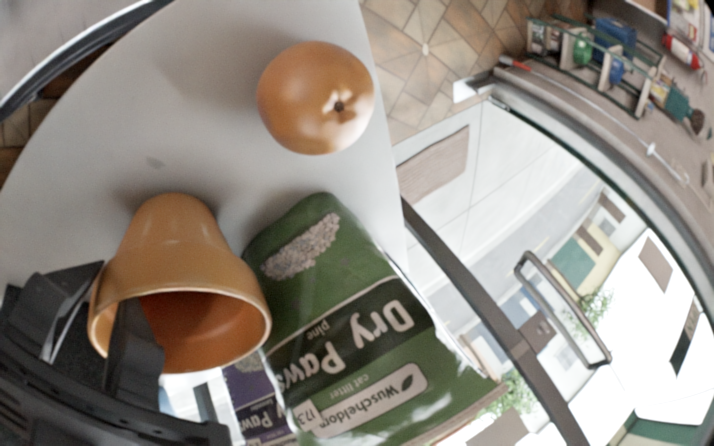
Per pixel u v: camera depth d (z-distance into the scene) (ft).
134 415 0.207
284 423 1.028
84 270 0.319
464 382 0.544
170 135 0.592
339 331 0.646
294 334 0.698
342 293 0.700
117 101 0.454
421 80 3.405
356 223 0.853
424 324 0.604
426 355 0.552
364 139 0.898
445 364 0.544
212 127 0.638
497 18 2.948
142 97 0.486
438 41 3.008
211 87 0.563
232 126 0.665
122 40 0.364
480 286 2.036
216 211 0.829
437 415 0.562
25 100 0.884
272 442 0.996
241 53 0.537
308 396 0.610
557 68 3.177
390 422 0.547
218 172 0.740
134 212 0.675
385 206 1.213
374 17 2.489
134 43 0.386
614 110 2.352
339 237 0.783
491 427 1.404
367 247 0.771
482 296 1.982
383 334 0.604
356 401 0.555
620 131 2.127
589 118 2.440
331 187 0.988
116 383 0.228
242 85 0.598
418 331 0.590
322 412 0.576
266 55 0.569
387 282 0.685
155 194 0.678
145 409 0.230
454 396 0.535
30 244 0.486
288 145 0.575
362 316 0.638
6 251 0.418
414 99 3.607
